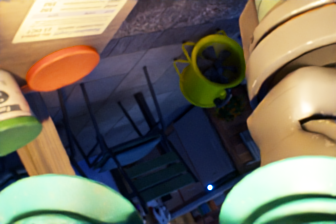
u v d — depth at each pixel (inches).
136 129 144.06
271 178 3.52
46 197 3.65
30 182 3.67
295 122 6.21
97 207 3.69
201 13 115.32
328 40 6.29
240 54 126.21
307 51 6.71
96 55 29.86
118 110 157.92
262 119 6.88
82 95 129.46
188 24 118.03
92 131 166.86
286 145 6.10
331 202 3.32
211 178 197.79
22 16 23.00
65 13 24.37
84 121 151.90
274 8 7.32
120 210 3.76
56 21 24.69
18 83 29.61
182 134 205.68
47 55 27.93
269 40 6.85
